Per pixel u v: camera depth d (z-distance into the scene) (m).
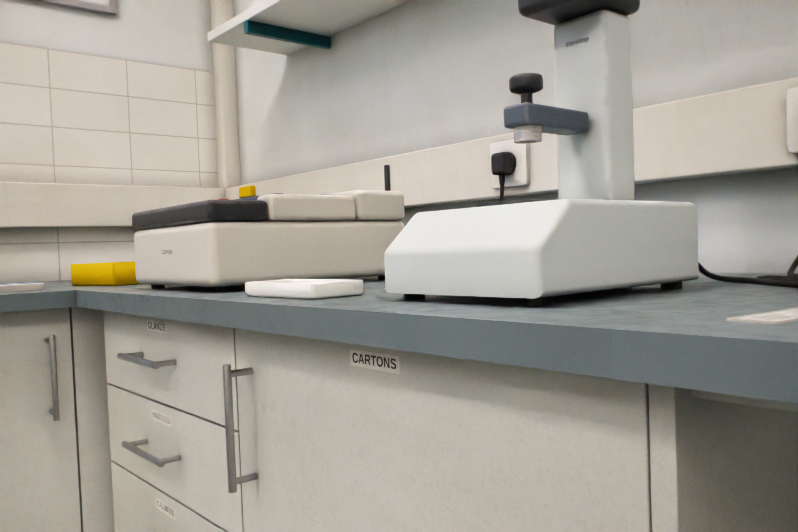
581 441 0.485
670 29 1.057
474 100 1.368
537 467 0.515
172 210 1.051
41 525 1.243
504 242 0.597
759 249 0.975
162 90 1.999
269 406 0.813
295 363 0.765
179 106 2.032
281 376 0.789
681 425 0.436
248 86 2.041
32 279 1.782
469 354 0.510
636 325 0.432
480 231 0.634
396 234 1.174
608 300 0.619
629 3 0.751
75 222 1.809
